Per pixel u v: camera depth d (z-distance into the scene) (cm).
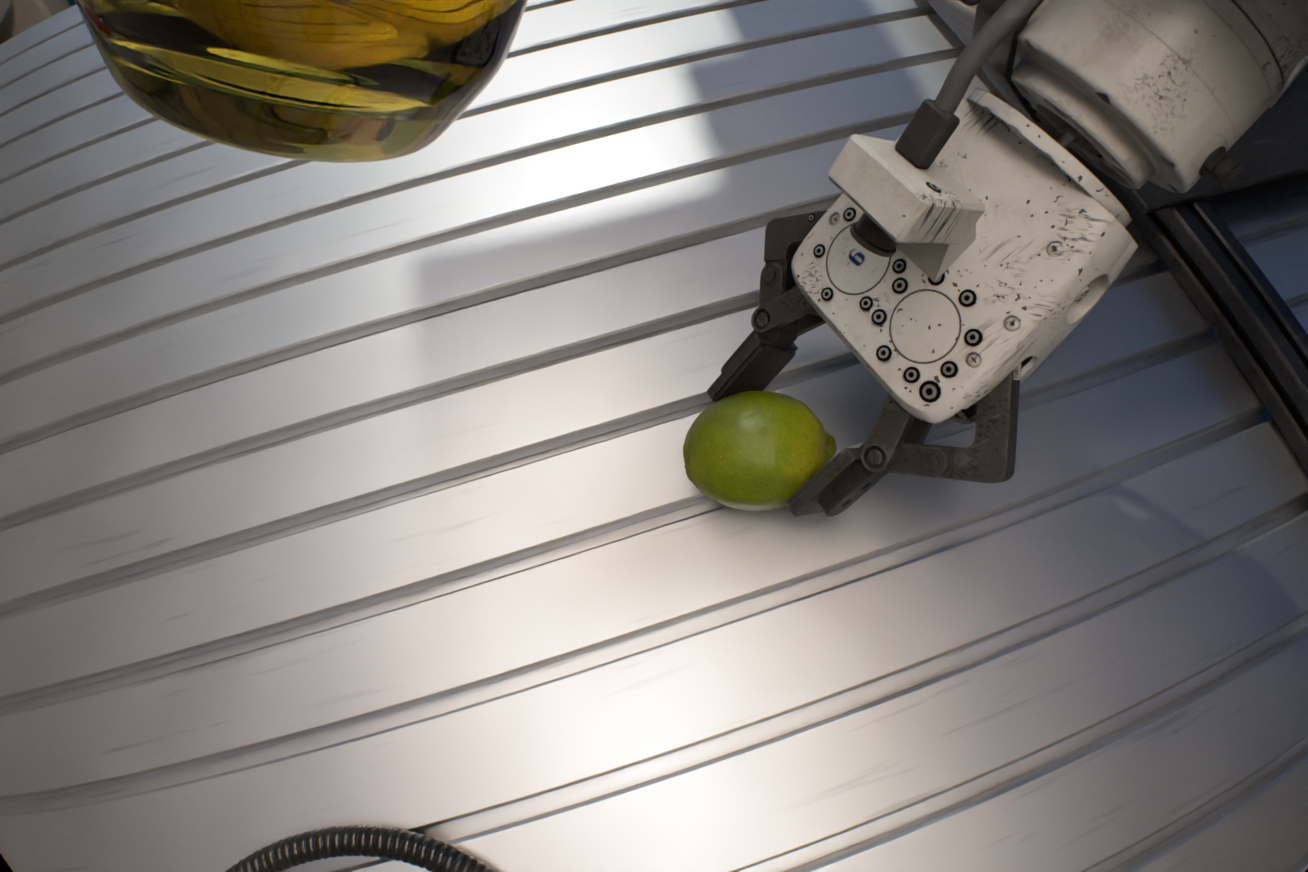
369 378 37.6
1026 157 22.1
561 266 40.5
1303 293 37.9
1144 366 37.5
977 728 28.7
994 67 22.8
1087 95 20.3
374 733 29.7
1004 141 22.6
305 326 39.4
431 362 37.9
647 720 29.5
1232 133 19.4
